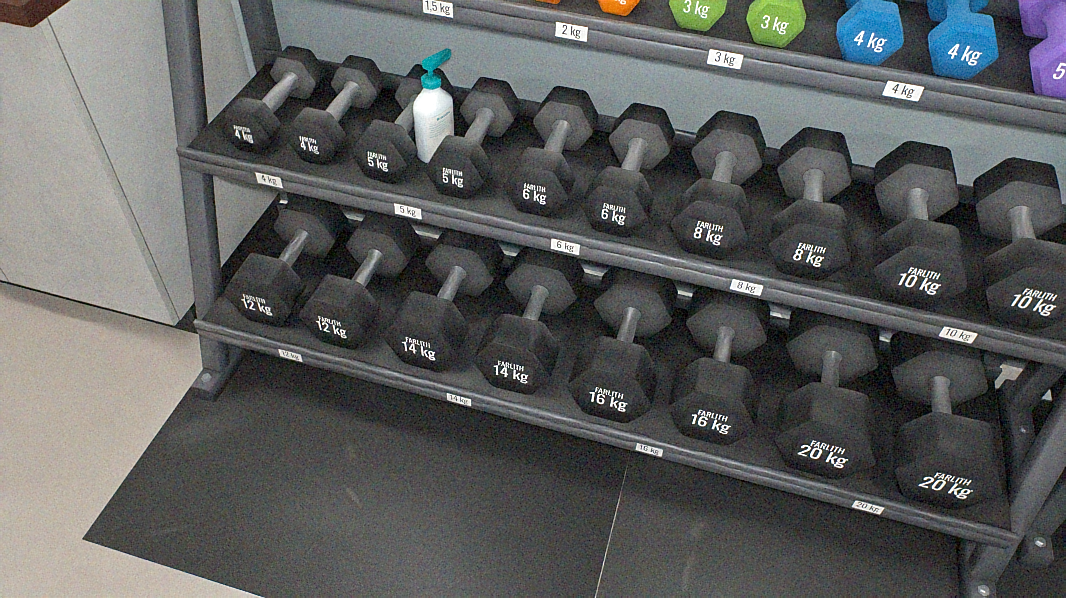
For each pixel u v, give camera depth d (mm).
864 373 1617
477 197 1468
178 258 1841
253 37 1738
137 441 1797
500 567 1624
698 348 1712
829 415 1418
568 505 1720
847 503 1499
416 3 1313
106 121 1525
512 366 1556
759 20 1206
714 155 1472
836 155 1405
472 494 1730
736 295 1619
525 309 1668
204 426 1823
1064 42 1104
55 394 1874
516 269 1691
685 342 1722
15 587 1572
